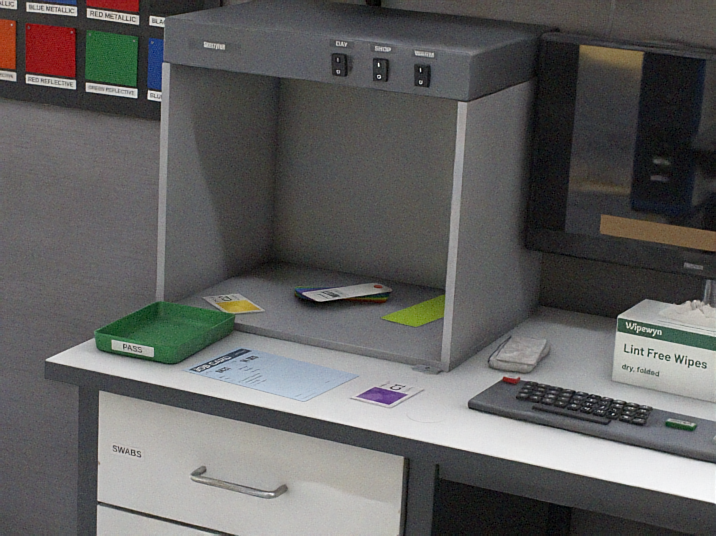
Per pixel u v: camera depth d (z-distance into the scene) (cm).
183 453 263.8
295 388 260.3
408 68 263.4
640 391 267.3
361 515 253.3
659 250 278.9
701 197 274.2
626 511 238.3
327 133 312.5
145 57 331.0
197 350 273.1
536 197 285.5
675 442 243.2
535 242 287.3
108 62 334.2
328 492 254.8
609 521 312.6
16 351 359.2
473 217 270.1
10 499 367.8
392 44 263.9
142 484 268.1
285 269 316.3
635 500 231.9
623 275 302.2
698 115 271.8
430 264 309.4
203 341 274.2
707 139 272.0
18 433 363.3
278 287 305.2
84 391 270.3
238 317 287.5
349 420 248.9
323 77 269.5
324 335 280.8
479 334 280.5
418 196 307.7
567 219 284.1
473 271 273.7
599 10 294.4
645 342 267.2
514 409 252.7
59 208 347.6
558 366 276.7
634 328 267.6
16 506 367.5
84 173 343.4
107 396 267.4
